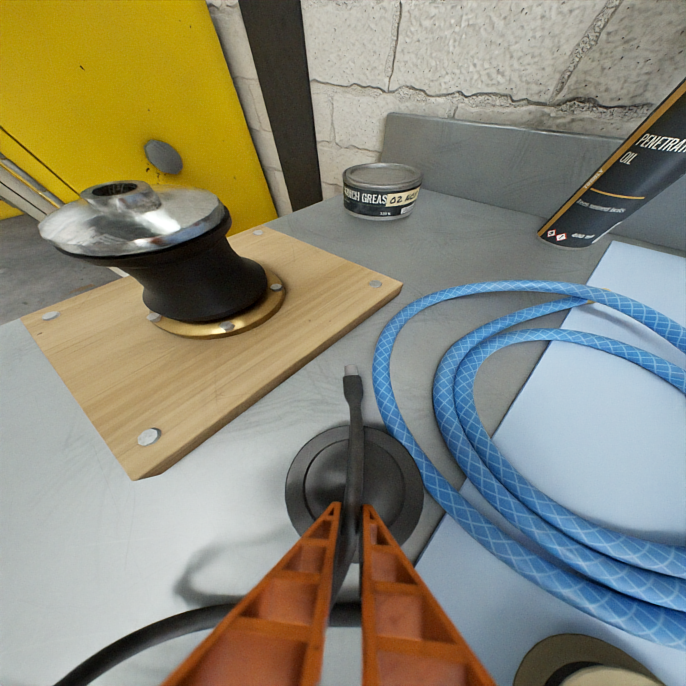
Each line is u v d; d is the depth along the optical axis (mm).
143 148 421
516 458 134
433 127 314
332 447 128
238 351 161
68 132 354
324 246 280
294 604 61
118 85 356
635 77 211
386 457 124
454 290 210
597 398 156
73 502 124
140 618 99
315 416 152
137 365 155
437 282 236
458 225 311
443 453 138
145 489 127
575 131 256
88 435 145
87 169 392
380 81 320
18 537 115
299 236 295
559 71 231
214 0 360
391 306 215
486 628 95
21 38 284
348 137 408
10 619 99
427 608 57
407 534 104
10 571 108
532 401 155
